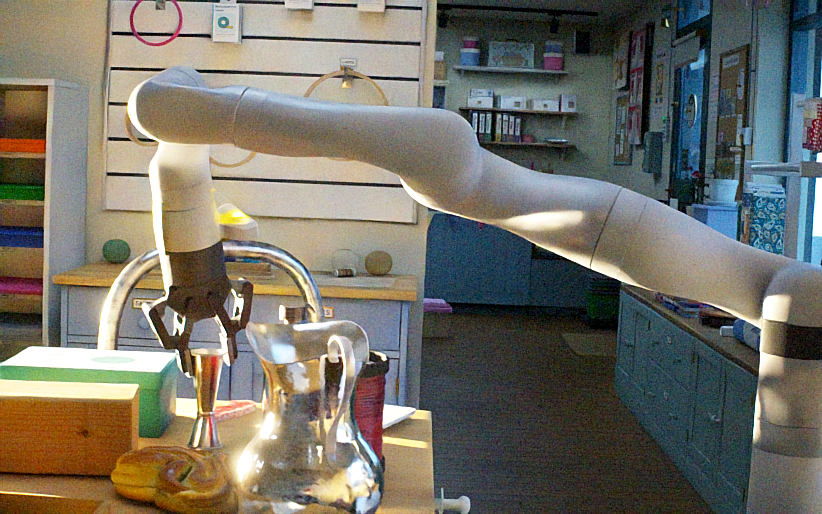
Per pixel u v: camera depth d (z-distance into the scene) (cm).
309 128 127.7
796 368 116.6
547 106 1094.9
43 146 307.4
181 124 130.4
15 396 127.7
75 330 300.5
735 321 423.3
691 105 775.0
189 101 129.5
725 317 455.3
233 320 147.2
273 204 338.9
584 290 925.0
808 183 616.5
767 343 117.7
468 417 543.9
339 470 106.3
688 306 487.0
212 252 139.1
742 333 410.8
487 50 1109.6
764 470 119.3
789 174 429.8
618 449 492.0
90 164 339.4
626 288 601.7
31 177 338.3
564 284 924.6
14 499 111.0
